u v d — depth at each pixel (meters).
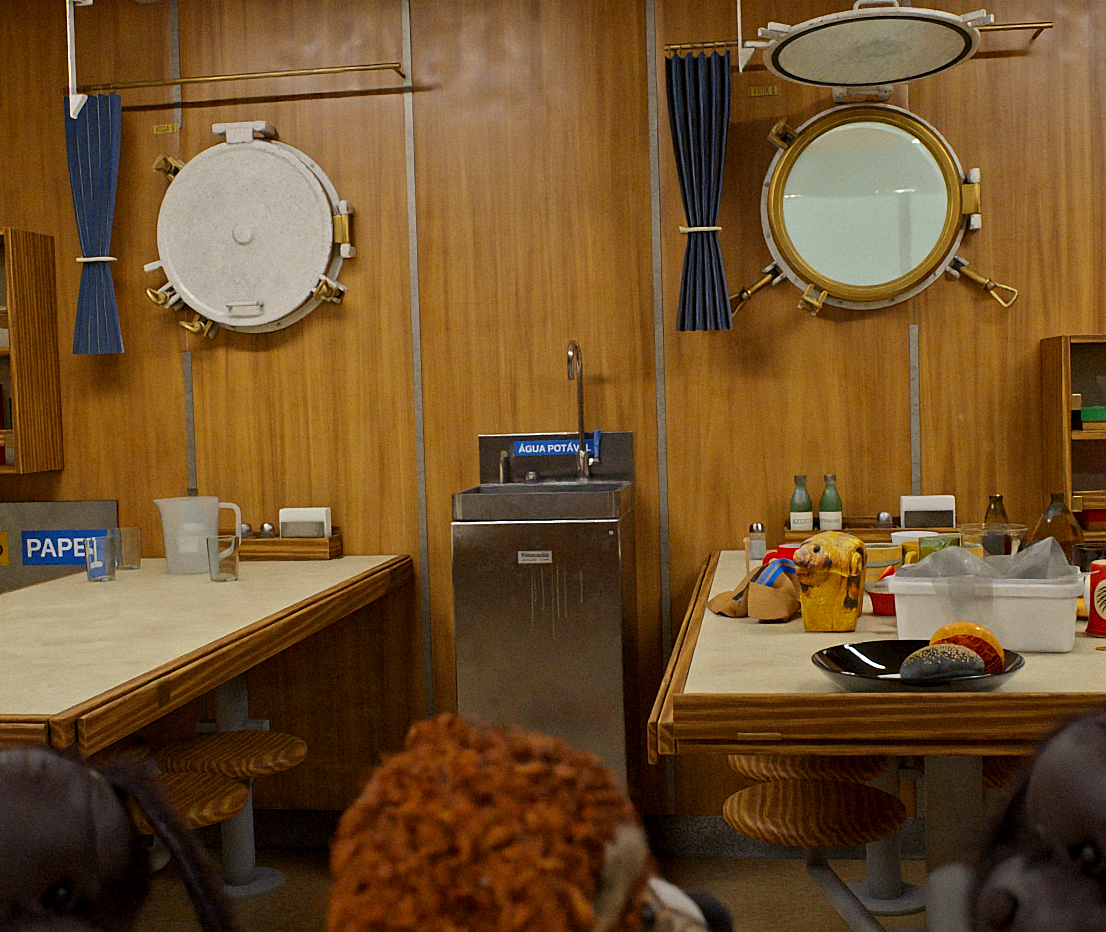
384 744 3.605
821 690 1.824
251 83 3.556
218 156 3.505
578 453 3.431
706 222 3.306
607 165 3.439
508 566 3.162
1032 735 1.606
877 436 3.383
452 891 0.443
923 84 3.320
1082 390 3.300
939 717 1.620
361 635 3.597
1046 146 3.287
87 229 3.512
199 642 2.337
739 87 3.382
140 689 1.994
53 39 3.626
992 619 2.043
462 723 0.538
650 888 0.515
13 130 3.656
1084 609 2.254
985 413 3.343
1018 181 3.301
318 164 3.543
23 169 3.658
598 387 3.473
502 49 3.459
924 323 3.351
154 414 3.644
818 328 3.388
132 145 3.611
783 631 2.273
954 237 3.274
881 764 2.632
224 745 2.899
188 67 3.578
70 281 3.657
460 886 0.446
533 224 3.473
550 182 3.461
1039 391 3.322
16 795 0.597
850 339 3.379
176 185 3.521
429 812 0.454
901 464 3.378
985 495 3.354
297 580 3.108
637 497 3.475
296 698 3.632
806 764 2.611
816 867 2.344
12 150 3.660
